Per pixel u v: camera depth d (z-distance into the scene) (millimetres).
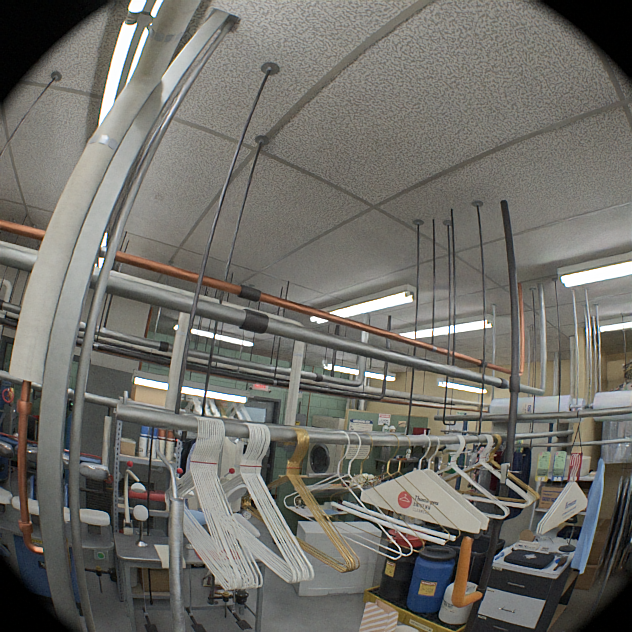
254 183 1475
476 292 2419
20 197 1459
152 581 2085
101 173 444
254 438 591
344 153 1228
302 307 1092
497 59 663
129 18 502
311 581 2779
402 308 3009
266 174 1404
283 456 6836
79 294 420
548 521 761
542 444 1926
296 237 1968
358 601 2671
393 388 6997
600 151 852
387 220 1678
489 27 562
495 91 785
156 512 2222
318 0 577
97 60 689
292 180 1436
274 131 1130
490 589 1804
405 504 857
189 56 545
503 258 1850
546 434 1405
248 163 1332
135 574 2085
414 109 948
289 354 6231
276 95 952
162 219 1836
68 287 410
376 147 1169
